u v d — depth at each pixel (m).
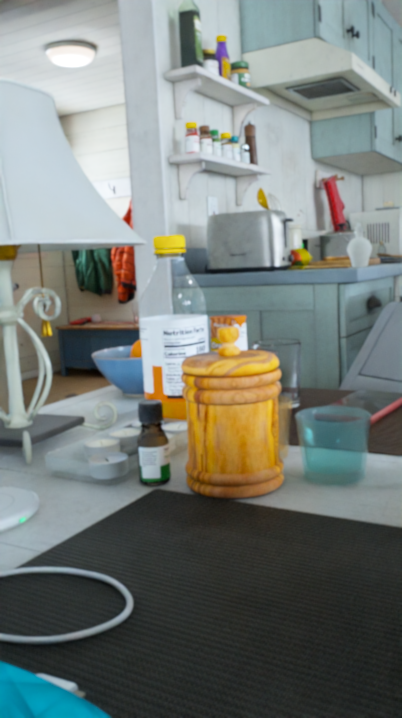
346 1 2.630
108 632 0.359
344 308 1.856
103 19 3.674
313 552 0.445
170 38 2.081
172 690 0.307
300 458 0.661
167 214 2.092
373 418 0.766
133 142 2.093
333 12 2.516
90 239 0.659
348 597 0.383
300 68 2.416
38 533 0.506
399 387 1.211
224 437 0.550
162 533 0.489
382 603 0.375
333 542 0.459
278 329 1.965
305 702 0.294
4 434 0.736
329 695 0.298
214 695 0.302
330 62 2.359
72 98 5.346
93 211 0.712
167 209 2.091
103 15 3.615
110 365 0.974
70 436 0.796
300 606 0.376
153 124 2.047
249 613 0.371
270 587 0.400
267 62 2.475
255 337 1.998
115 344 5.515
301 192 3.118
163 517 0.520
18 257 5.657
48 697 0.202
